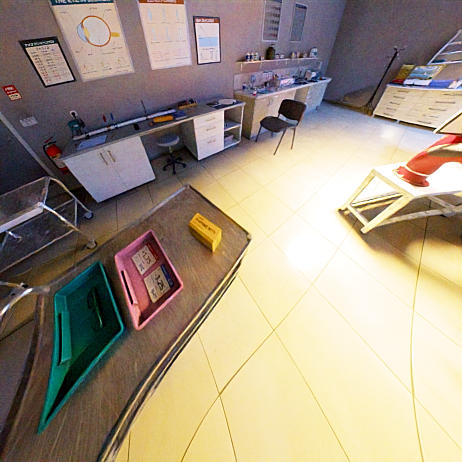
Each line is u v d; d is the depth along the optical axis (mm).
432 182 841
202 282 441
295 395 585
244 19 2079
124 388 272
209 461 515
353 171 1790
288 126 2080
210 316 859
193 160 2369
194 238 568
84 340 331
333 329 726
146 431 559
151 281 446
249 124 2608
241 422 553
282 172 1939
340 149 2227
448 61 2280
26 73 1213
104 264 502
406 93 2519
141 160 1708
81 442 242
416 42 2461
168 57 1836
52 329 351
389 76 2936
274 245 1196
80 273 442
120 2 1324
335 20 3209
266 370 643
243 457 515
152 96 1987
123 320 363
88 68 1467
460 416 575
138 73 1758
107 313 379
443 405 583
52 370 277
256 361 671
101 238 1378
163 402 598
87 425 250
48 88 1363
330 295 855
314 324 756
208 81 2314
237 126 2455
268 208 1509
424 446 537
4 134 1321
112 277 465
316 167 1944
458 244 985
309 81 3070
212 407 580
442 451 537
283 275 1004
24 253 932
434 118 2321
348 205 1278
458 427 563
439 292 800
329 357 652
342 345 676
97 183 1552
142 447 541
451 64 2271
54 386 267
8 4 967
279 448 521
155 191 1872
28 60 1178
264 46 2522
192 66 2062
